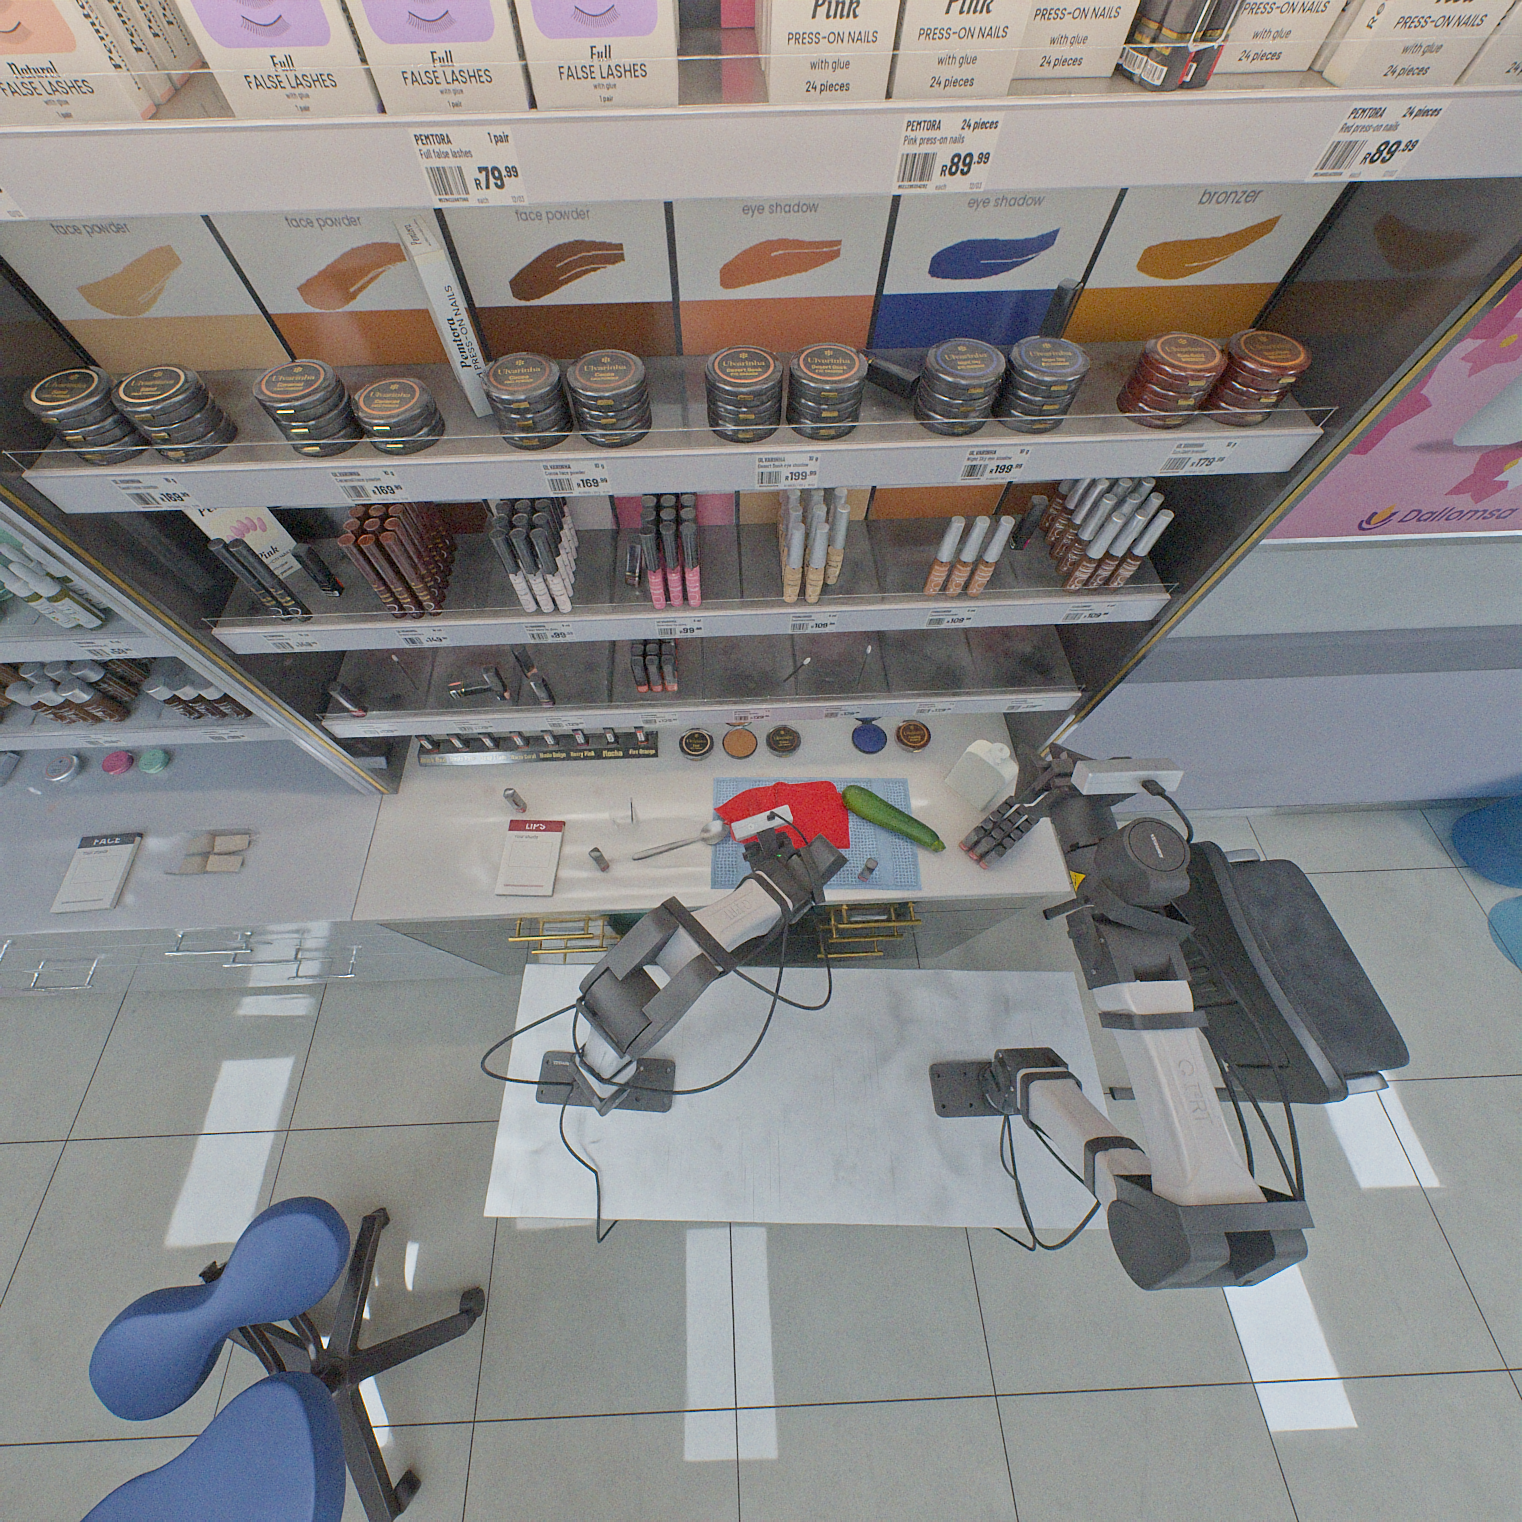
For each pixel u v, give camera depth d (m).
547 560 0.670
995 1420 1.367
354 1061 1.720
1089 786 0.570
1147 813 1.977
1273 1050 1.073
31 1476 1.339
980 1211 0.818
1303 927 1.415
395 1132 1.638
